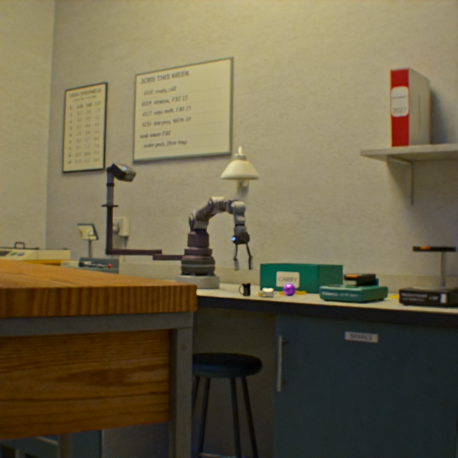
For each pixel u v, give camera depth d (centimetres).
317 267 245.8
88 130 355.0
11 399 81.9
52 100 375.0
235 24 302.0
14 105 357.3
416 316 190.2
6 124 353.5
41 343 84.1
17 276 99.3
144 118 331.6
